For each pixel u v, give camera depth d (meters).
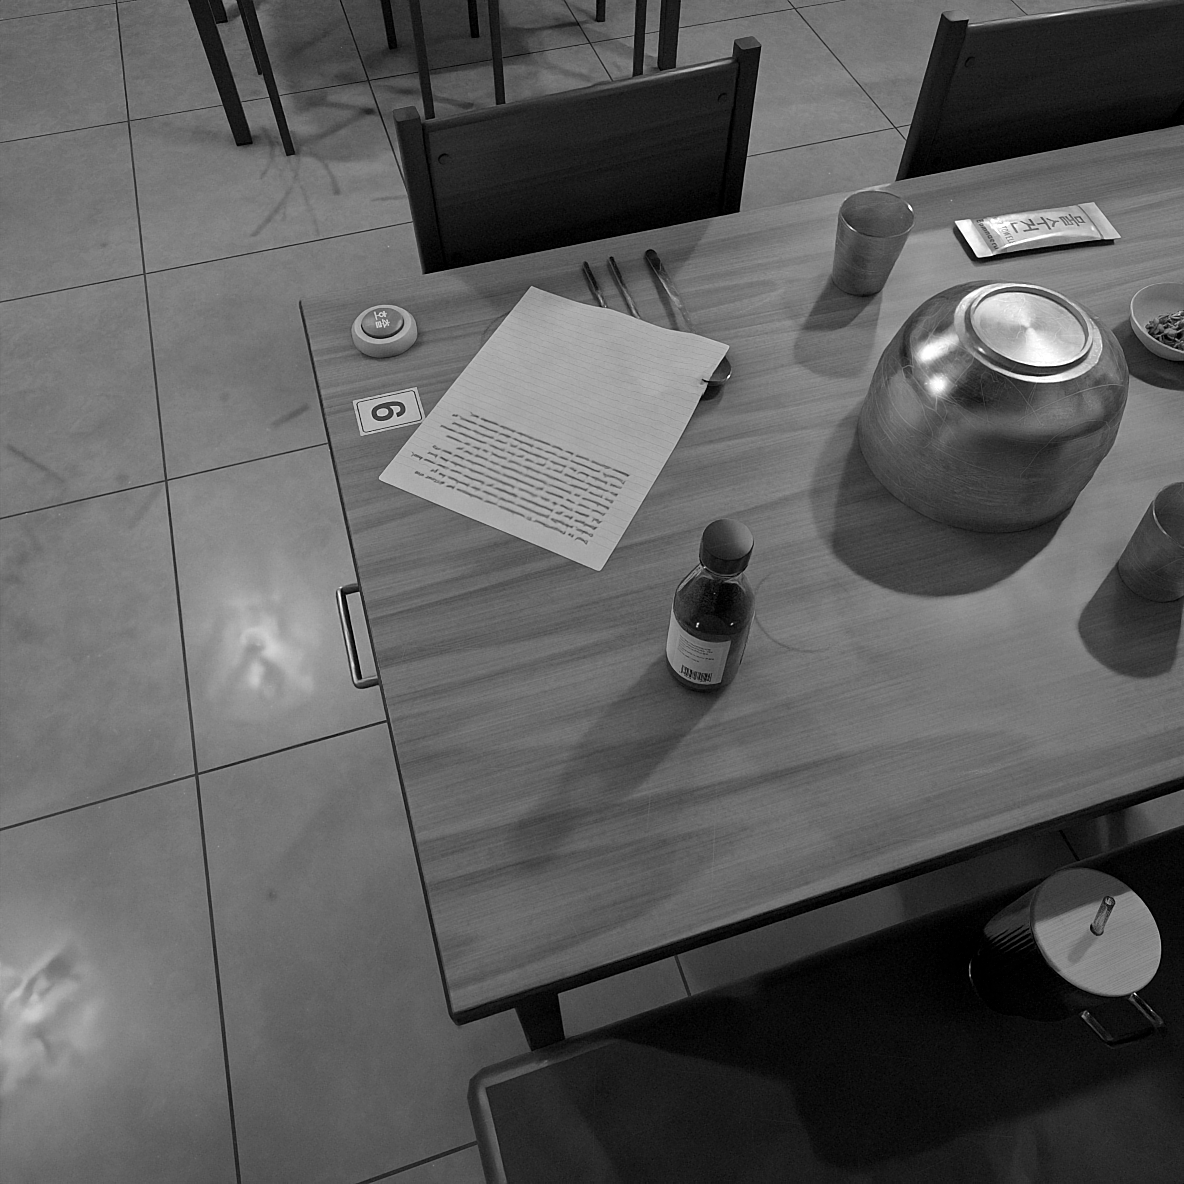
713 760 0.690
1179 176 1.063
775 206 1.033
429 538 0.795
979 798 0.675
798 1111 0.808
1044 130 1.114
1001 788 0.679
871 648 0.740
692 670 0.685
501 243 1.021
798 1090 0.816
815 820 0.666
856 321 0.937
